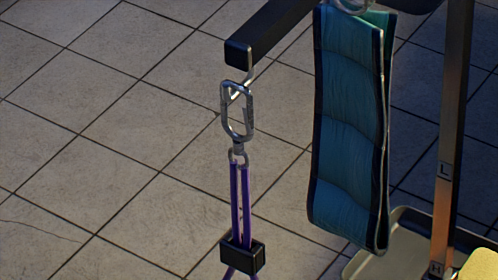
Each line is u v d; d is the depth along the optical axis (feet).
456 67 4.820
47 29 10.715
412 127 9.609
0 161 9.601
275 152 9.505
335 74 4.169
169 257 8.817
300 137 9.605
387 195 4.384
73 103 10.028
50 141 9.729
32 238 9.016
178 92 10.052
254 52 3.556
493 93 9.826
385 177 4.338
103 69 10.303
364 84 4.112
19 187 9.391
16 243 8.989
